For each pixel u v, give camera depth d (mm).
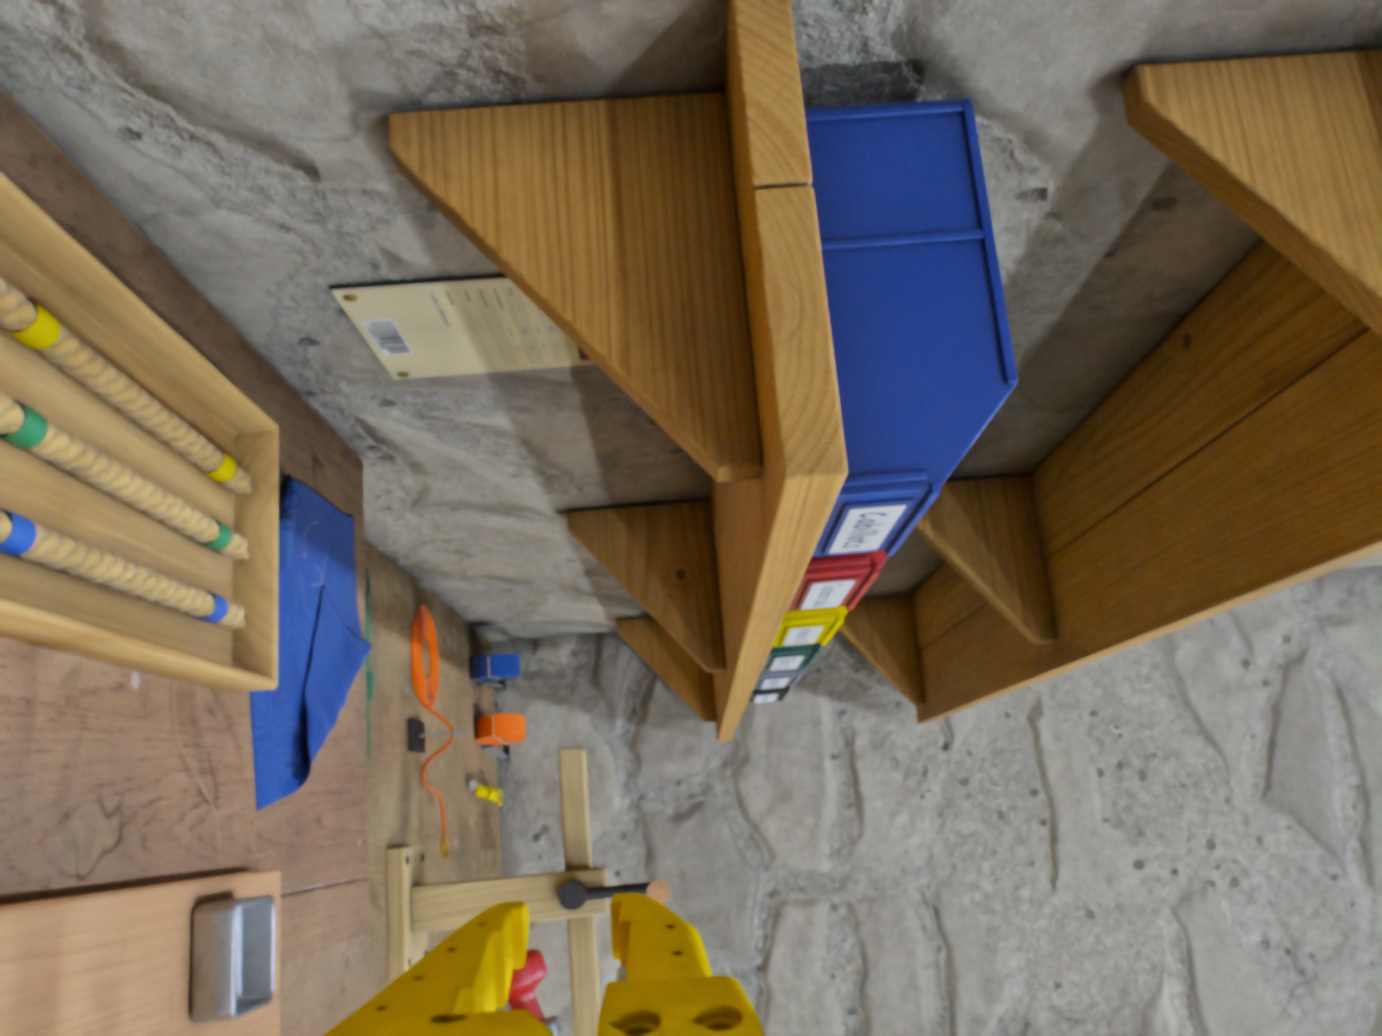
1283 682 2124
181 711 617
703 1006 141
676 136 536
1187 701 2111
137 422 585
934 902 2014
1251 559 799
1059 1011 1974
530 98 542
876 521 527
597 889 1279
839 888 2016
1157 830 2053
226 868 658
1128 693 2112
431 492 1153
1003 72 555
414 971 180
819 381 423
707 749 2069
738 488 707
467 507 1218
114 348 567
